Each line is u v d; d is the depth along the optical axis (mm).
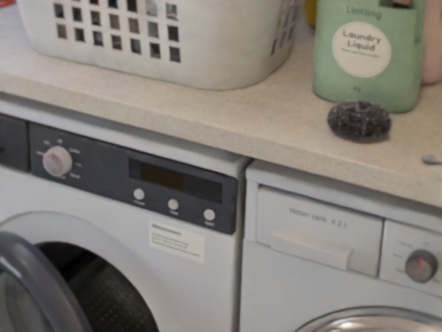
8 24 1904
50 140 1767
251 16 1596
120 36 1769
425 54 1684
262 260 1667
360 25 1565
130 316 2327
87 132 1725
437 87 1709
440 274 1521
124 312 2328
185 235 1718
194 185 1663
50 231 1872
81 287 2233
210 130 1574
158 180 1692
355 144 1526
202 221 1685
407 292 1565
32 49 1803
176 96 1651
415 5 1554
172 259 1752
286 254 1640
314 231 1594
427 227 1503
